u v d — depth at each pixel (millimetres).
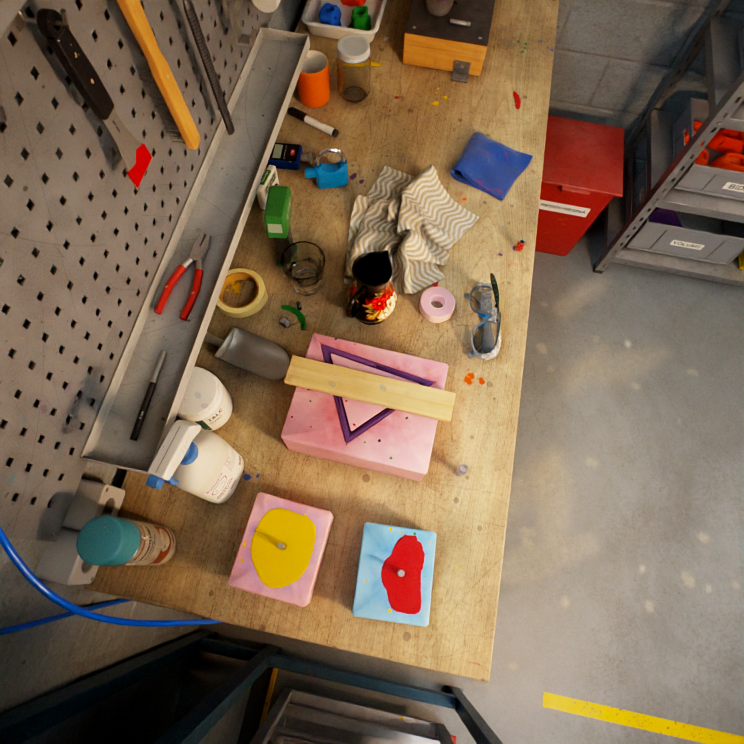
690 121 1675
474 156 1145
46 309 625
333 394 866
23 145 541
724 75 1438
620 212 2092
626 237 1891
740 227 1938
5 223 538
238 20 900
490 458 924
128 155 654
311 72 1211
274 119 1032
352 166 1161
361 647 809
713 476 1823
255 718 1528
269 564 796
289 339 1001
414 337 1008
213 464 748
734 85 1313
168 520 874
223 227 934
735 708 1562
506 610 1651
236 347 988
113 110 612
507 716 1543
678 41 1641
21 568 552
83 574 767
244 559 798
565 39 1711
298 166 1141
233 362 964
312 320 1017
